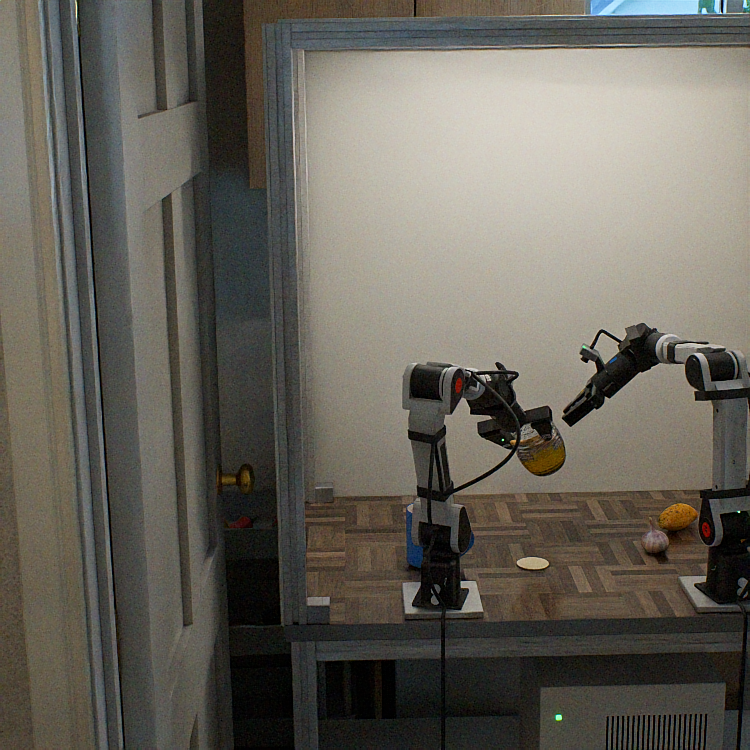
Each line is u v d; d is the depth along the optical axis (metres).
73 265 1.372
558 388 2.929
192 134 2.005
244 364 3.642
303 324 2.851
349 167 2.805
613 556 2.605
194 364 2.093
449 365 2.272
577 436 2.956
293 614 2.318
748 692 3.054
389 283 2.866
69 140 1.357
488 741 2.941
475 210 2.832
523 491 2.983
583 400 2.623
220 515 2.298
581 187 2.825
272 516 3.415
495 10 3.147
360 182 2.813
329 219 2.830
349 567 2.569
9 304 1.326
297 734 2.374
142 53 1.648
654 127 2.799
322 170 2.806
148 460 1.568
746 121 2.800
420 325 2.889
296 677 2.348
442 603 2.303
